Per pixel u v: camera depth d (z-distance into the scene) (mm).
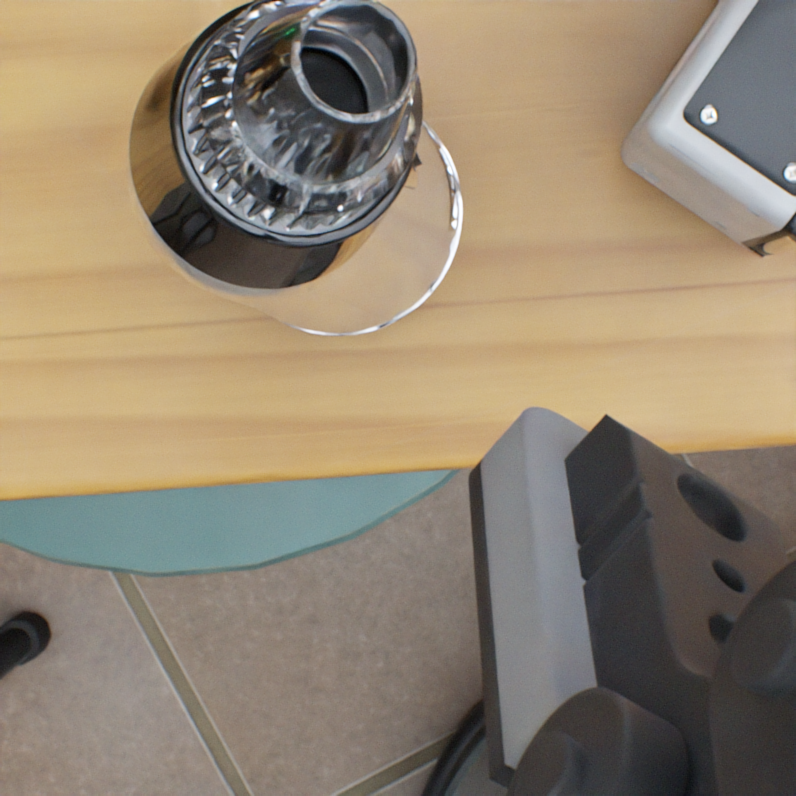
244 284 226
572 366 386
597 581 137
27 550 683
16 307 391
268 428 390
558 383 387
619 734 114
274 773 1144
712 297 384
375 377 388
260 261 216
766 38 319
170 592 1142
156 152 214
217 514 674
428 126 361
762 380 385
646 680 125
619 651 130
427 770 1140
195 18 387
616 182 384
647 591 131
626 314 385
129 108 388
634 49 383
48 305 391
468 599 1134
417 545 1134
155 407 391
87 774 1150
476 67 385
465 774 1072
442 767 1112
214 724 1145
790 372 384
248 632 1141
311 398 389
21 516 677
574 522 145
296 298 248
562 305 386
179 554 675
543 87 384
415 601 1136
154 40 387
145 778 1148
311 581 1138
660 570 131
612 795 112
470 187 386
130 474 392
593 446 149
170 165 211
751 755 102
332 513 672
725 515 147
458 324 387
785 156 320
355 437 389
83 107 389
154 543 676
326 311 292
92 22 388
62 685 1148
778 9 319
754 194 321
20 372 392
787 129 319
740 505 147
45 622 1141
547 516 143
